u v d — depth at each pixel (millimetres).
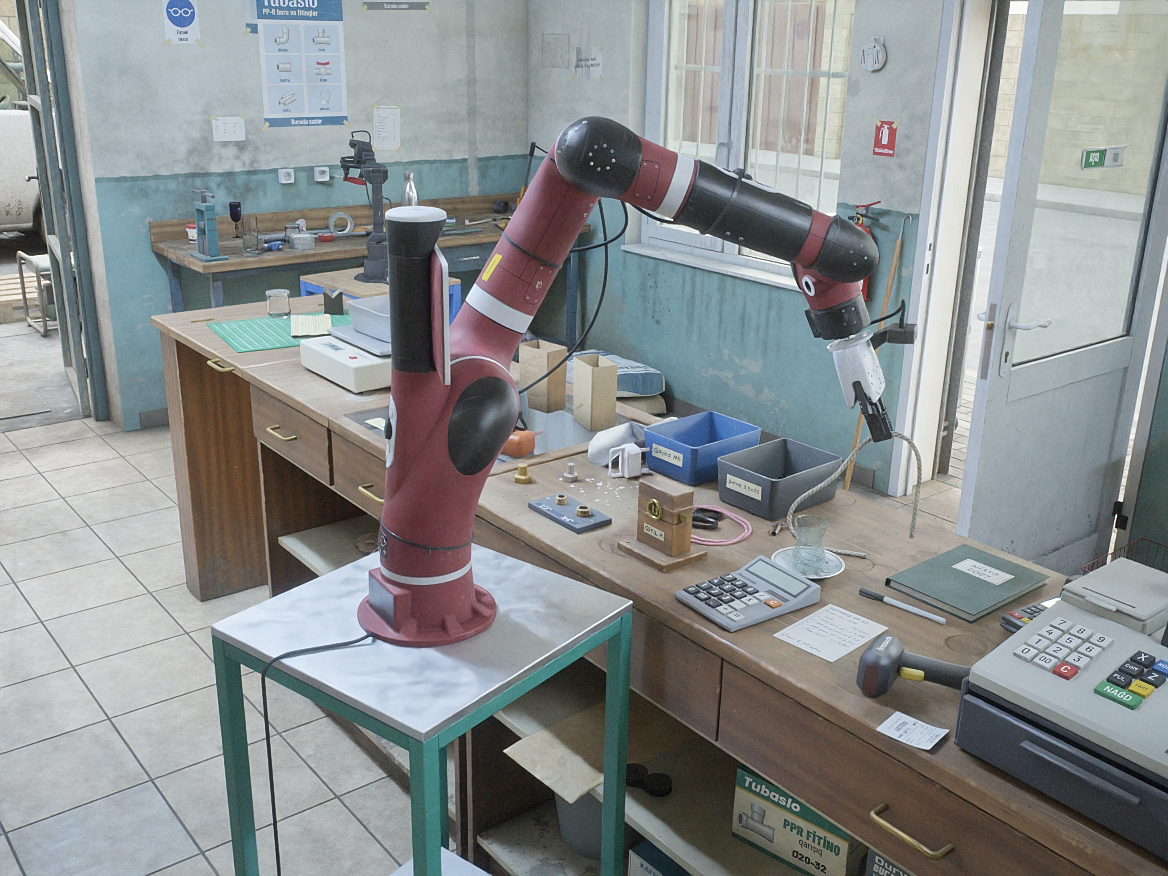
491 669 1601
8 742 2963
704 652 1724
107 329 5135
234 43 5076
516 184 6205
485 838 2481
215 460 3599
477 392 1621
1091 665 1366
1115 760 1263
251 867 1840
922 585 1828
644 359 5758
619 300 5825
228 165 5205
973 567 1894
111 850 2584
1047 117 3022
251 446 3662
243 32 5087
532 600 1798
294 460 2827
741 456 2207
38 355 6415
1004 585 1834
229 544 3707
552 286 6251
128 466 4831
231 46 5071
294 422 2782
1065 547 3765
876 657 1523
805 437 5004
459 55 5782
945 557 1929
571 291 5898
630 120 5518
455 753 2476
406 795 2791
